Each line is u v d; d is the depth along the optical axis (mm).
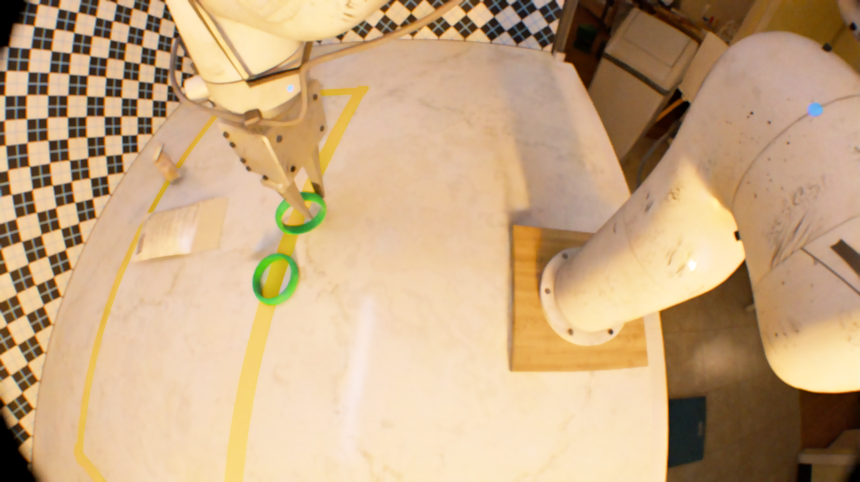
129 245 330
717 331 879
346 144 436
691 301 969
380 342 280
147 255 288
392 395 252
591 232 352
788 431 505
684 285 126
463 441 228
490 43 659
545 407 243
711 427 658
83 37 194
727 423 647
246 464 194
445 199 377
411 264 328
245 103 128
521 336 273
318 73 581
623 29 811
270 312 291
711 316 921
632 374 253
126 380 211
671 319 935
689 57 675
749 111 60
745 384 719
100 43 248
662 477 182
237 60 102
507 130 455
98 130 325
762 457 493
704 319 918
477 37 648
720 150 83
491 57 610
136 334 251
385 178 396
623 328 272
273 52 114
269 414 229
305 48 123
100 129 331
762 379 706
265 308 293
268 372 254
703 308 946
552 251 324
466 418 240
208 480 172
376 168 406
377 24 629
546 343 268
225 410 223
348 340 280
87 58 229
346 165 411
